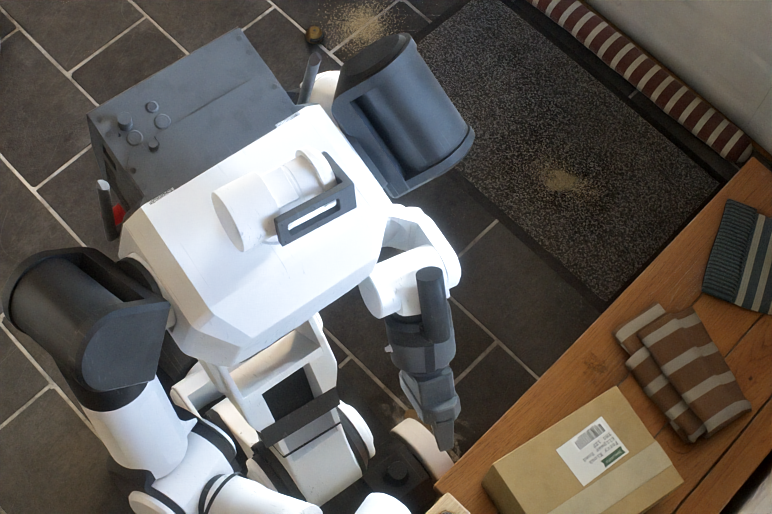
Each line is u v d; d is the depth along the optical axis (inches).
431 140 49.60
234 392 61.59
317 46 112.27
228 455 53.30
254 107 47.92
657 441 78.27
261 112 47.92
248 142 47.44
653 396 79.03
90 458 93.26
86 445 93.70
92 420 48.37
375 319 100.33
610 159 108.72
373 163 50.18
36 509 91.08
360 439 70.17
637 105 111.81
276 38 112.37
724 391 79.13
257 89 48.18
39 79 108.59
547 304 102.07
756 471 85.44
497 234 104.70
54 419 94.43
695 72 110.82
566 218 105.66
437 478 87.12
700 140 110.69
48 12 112.07
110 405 46.78
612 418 73.40
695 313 82.49
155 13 112.77
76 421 94.50
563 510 70.57
